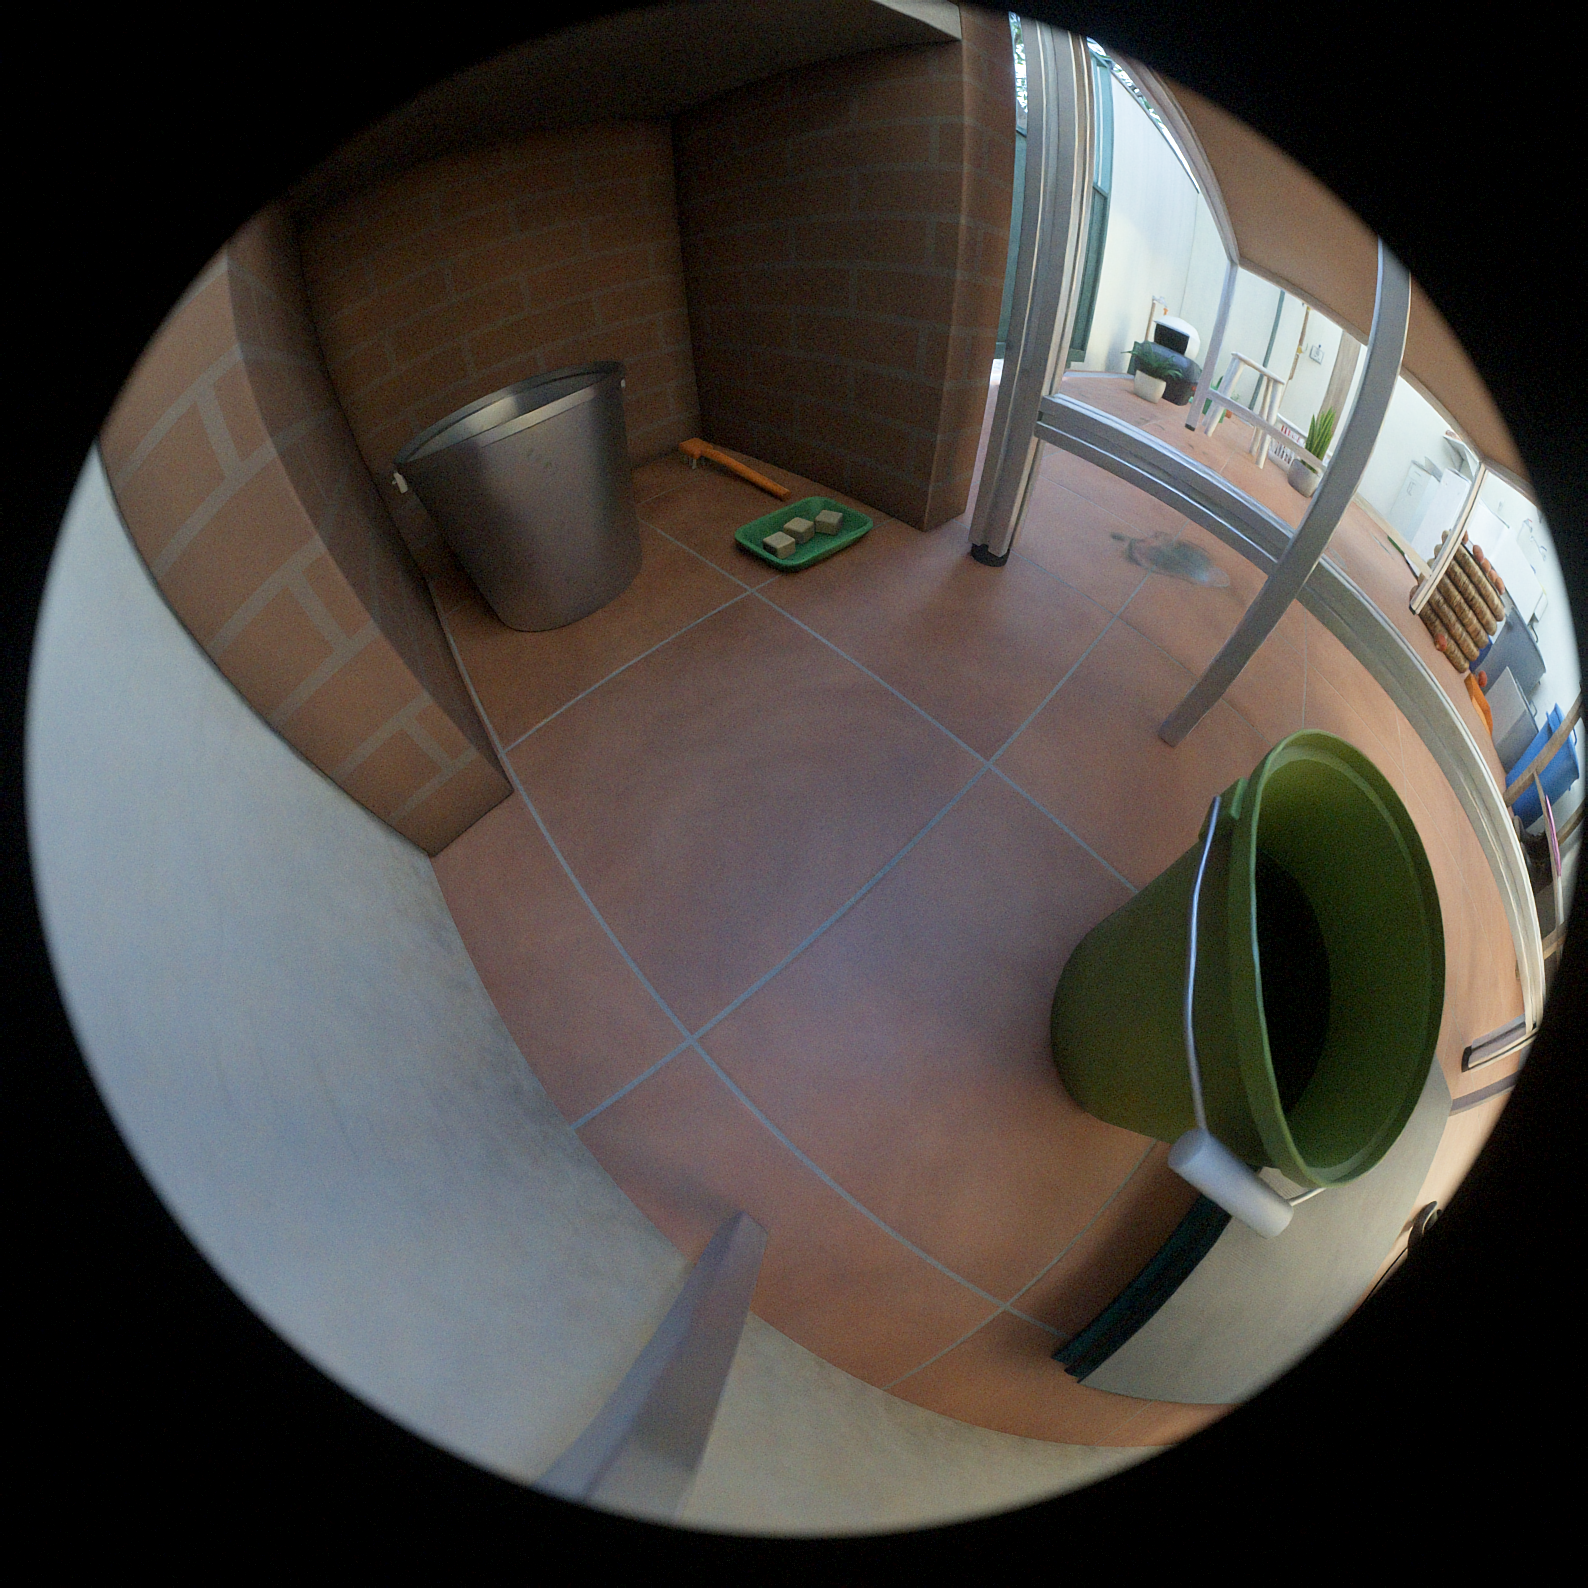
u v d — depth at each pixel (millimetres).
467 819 342
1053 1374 95
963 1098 246
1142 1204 179
